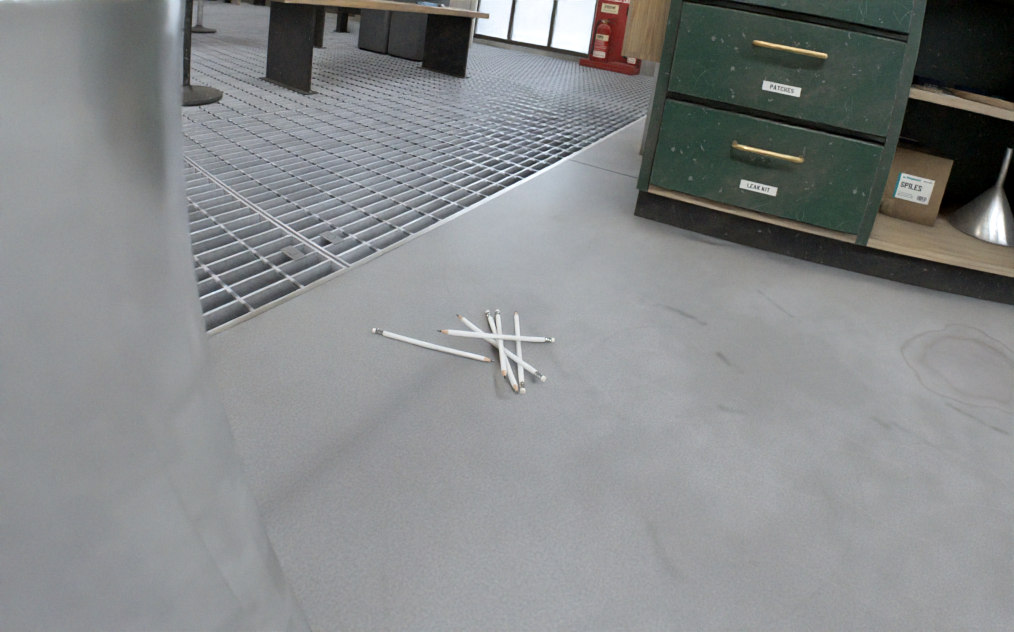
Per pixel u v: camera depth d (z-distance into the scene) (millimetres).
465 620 256
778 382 624
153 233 83
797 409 563
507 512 378
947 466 424
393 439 443
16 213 51
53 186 59
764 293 900
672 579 314
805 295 901
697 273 963
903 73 916
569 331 714
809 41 982
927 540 320
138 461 71
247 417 408
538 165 1574
